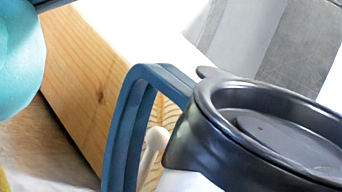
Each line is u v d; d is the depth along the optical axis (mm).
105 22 639
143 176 427
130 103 359
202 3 1064
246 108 347
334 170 314
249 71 1207
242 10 1125
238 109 344
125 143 367
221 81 332
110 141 363
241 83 342
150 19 690
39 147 608
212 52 1128
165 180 316
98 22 633
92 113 611
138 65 352
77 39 649
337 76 387
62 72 664
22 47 134
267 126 333
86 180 587
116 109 360
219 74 339
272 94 350
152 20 689
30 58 136
